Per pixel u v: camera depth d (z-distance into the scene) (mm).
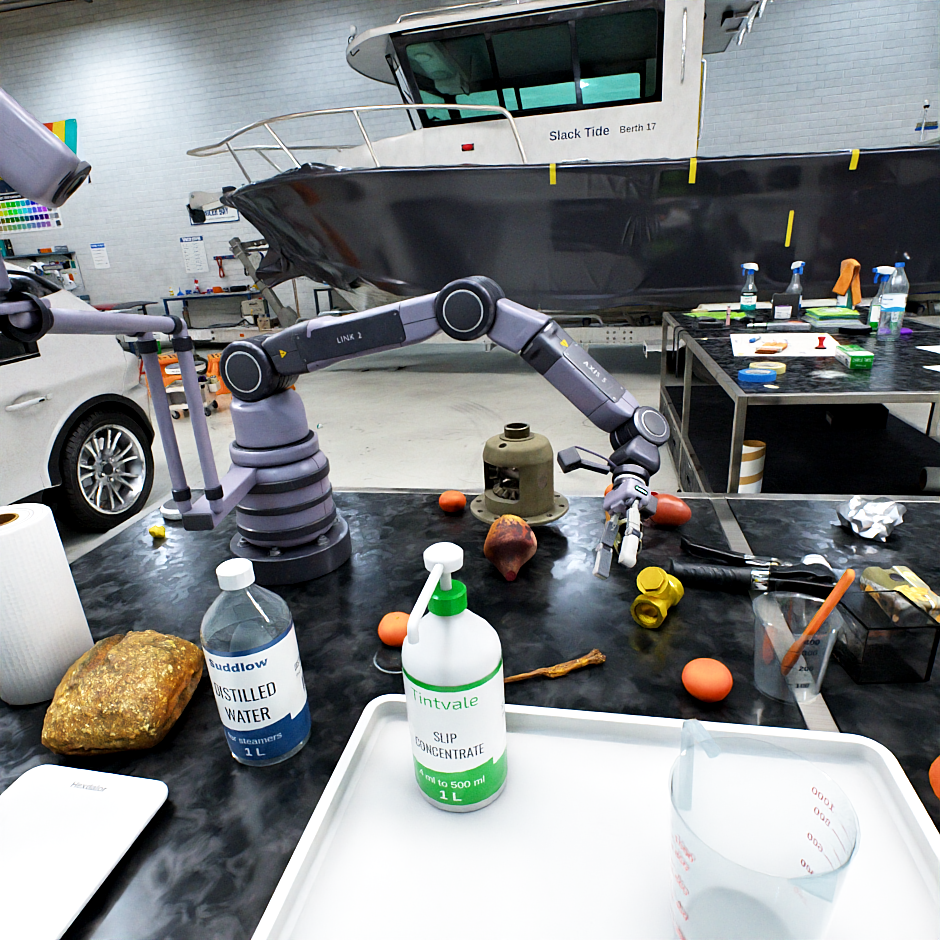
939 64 7354
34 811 588
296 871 503
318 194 5732
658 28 4763
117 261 10496
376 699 695
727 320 3402
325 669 796
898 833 524
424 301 834
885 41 7385
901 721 646
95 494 3248
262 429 963
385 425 5007
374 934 475
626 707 695
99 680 674
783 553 997
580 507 1224
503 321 813
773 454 2864
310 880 519
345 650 832
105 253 10484
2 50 9640
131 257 10417
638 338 5812
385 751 652
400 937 471
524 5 4860
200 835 573
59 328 511
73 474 3028
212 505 811
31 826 572
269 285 7161
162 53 9159
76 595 797
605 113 5015
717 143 8109
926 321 5268
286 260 6933
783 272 5043
